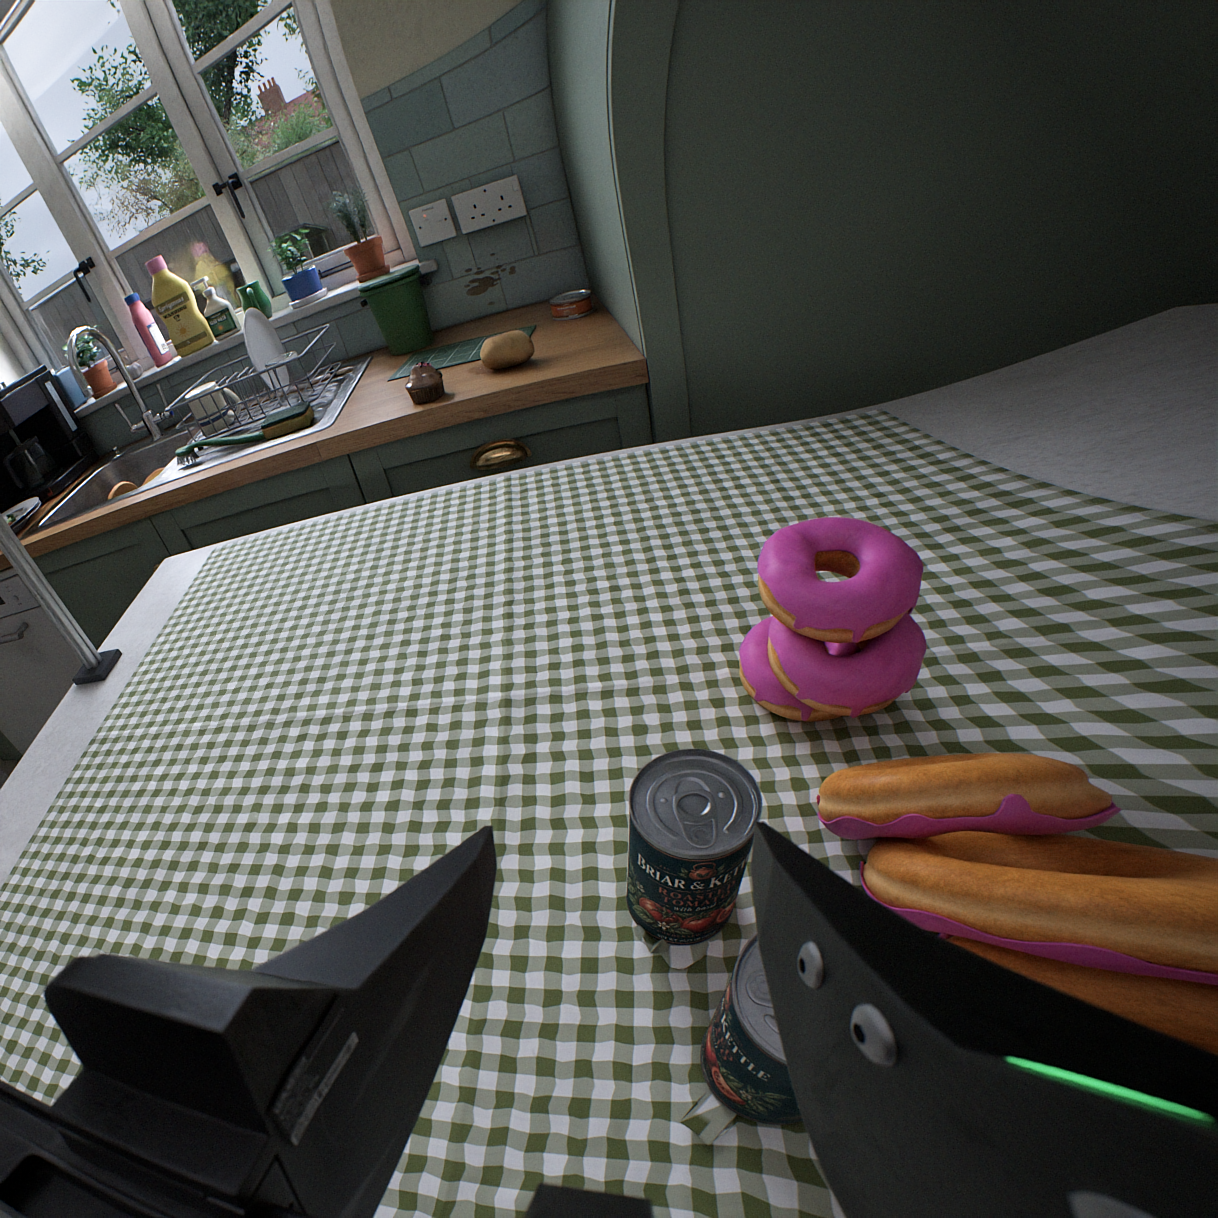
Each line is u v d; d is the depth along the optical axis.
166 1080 0.064
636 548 0.573
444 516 0.787
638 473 0.669
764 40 0.499
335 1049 0.069
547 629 0.549
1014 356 0.592
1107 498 0.366
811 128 0.523
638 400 0.798
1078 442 0.410
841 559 0.316
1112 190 0.522
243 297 1.394
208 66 1.129
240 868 0.505
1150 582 0.316
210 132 1.226
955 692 0.313
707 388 0.734
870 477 0.483
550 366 0.847
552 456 0.919
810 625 0.302
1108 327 0.571
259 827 0.529
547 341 0.948
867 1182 0.052
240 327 1.469
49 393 1.641
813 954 0.061
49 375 1.642
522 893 0.381
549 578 0.601
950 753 0.291
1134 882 0.182
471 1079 0.312
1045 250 0.545
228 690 0.705
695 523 0.559
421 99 0.960
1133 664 0.288
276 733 0.612
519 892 0.383
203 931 0.473
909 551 0.281
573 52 0.676
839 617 0.287
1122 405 0.421
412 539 0.778
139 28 1.075
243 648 0.758
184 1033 0.057
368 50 0.927
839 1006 0.055
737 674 0.415
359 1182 0.076
